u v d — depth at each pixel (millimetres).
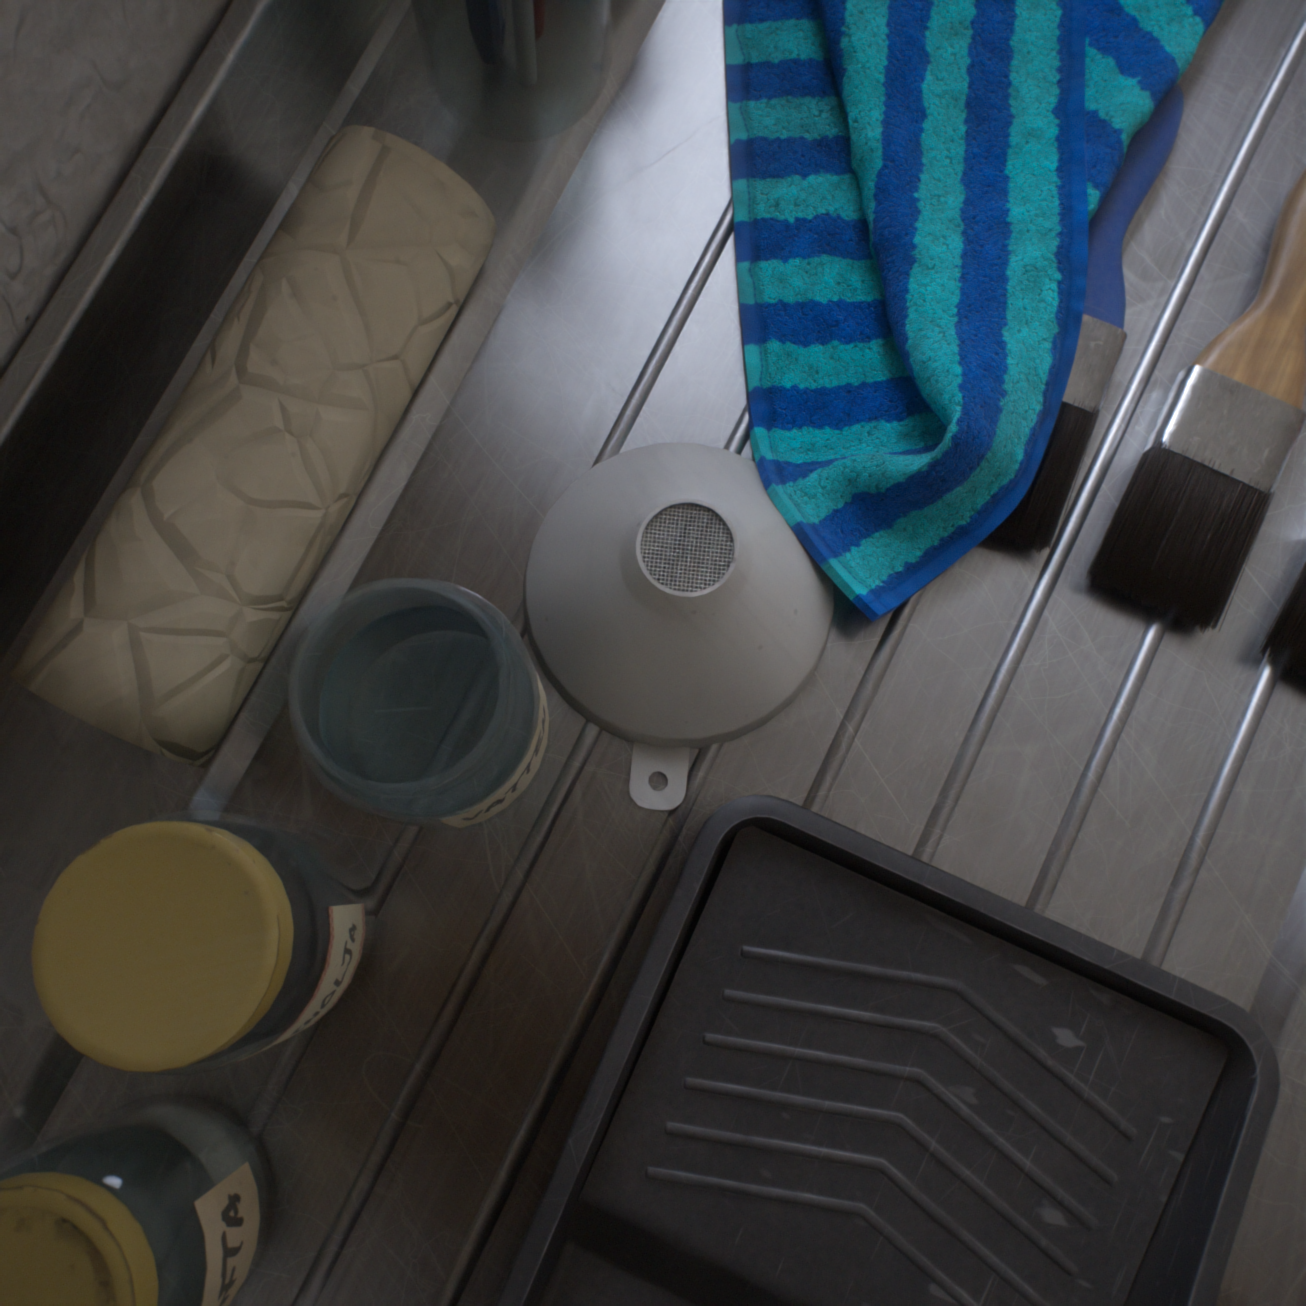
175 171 416
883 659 459
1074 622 465
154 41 402
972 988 398
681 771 450
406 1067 435
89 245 406
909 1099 398
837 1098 399
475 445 477
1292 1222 421
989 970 398
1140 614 465
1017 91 489
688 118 503
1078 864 448
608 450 474
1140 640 463
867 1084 399
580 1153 376
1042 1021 396
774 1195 398
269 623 421
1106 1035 395
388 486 471
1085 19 492
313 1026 435
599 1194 402
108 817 444
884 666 459
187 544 401
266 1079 434
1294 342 469
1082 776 453
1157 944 440
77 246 411
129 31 390
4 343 399
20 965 435
